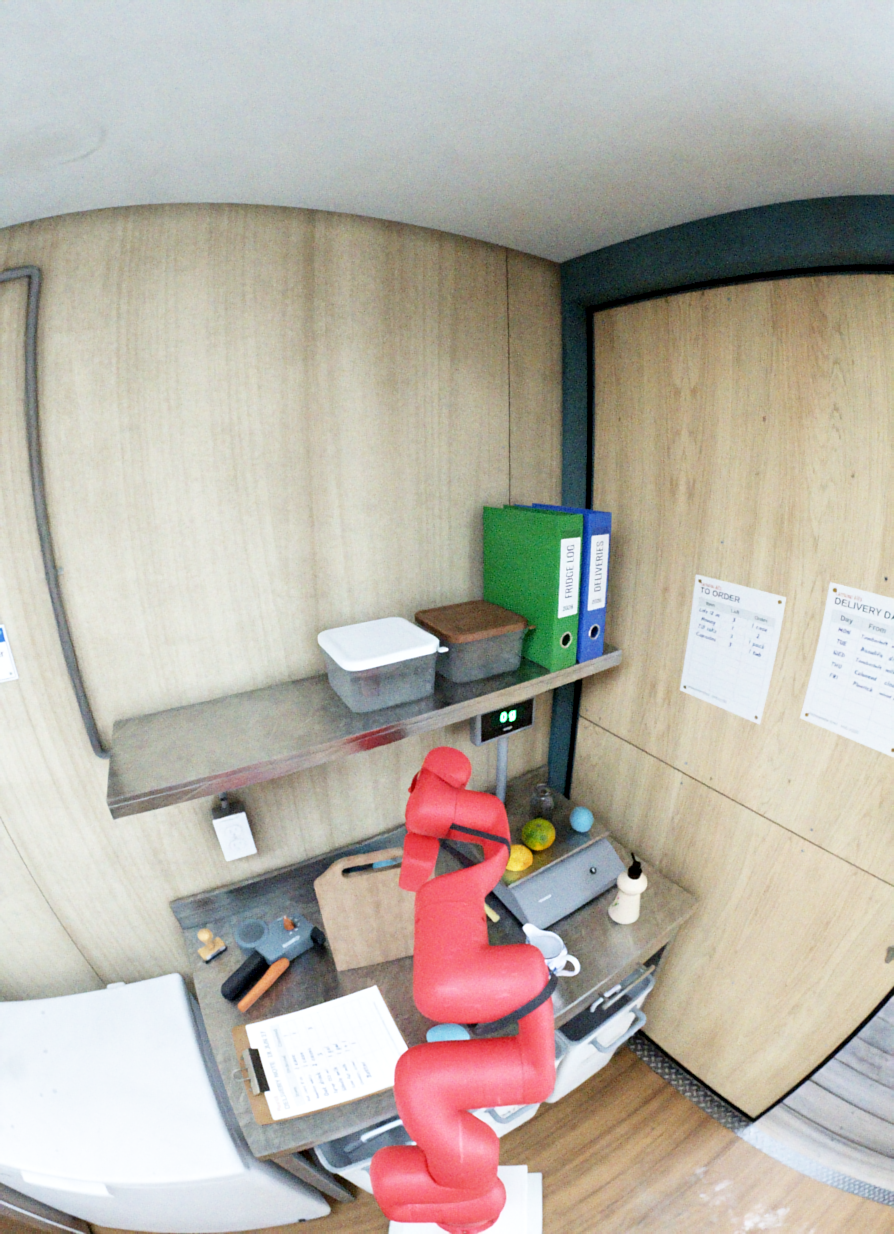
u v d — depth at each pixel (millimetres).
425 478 1012
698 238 729
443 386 975
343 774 1091
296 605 935
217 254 670
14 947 709
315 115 439
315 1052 691
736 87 302
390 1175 345
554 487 1205
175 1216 406
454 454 1033
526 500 1168
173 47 215
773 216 588
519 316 1021
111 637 755
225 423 773
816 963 804
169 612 805
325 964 895
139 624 779
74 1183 241
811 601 797
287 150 517
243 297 720
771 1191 556
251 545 858
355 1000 811
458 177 647
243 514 835
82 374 617
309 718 823
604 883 1058
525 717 1214
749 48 211
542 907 989
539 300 1037
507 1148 995
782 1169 636
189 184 549
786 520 813
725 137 427
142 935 896
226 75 307
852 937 731
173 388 708
